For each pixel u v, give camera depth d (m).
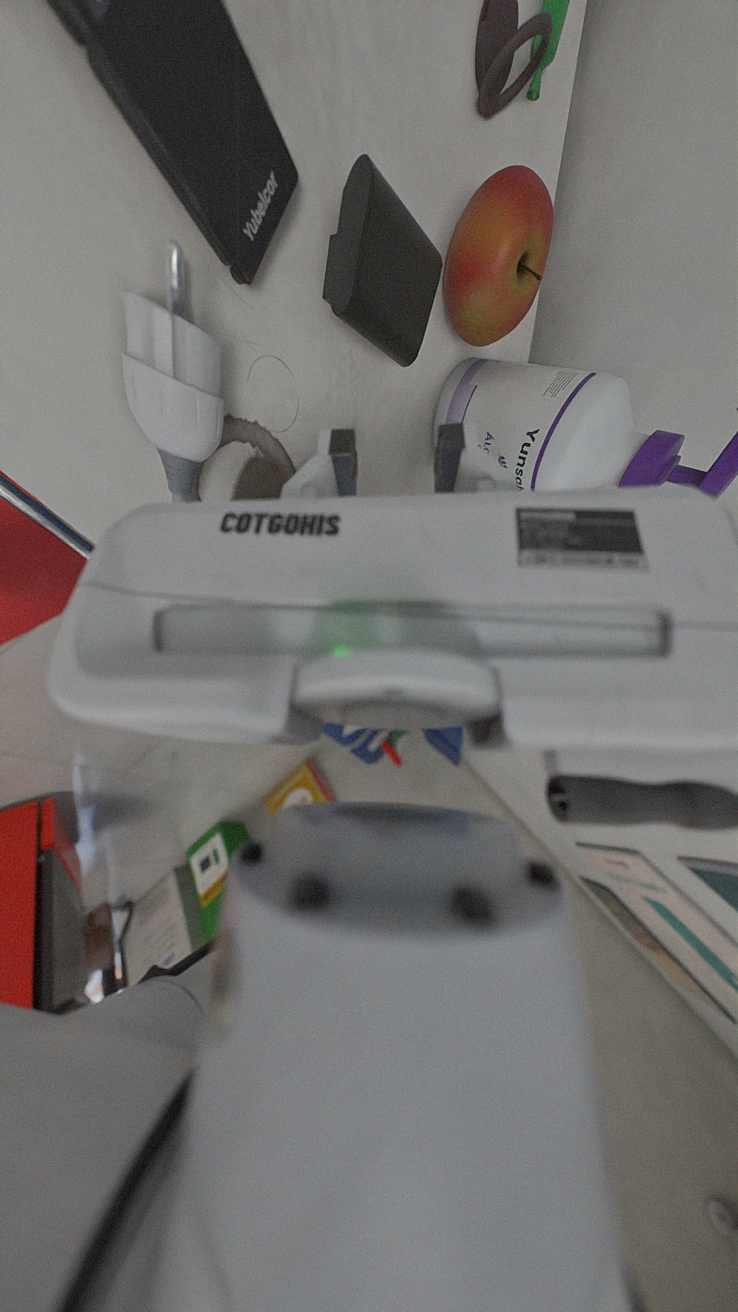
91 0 0.081
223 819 1.983
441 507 0.086
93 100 0.097
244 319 0.147
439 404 0.238
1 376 0.115
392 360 0.201
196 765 1.487
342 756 2.227
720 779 0.071
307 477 0.106
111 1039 0.082
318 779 2.149
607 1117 1.217
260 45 0.108
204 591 0.083
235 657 0.075
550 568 0.077
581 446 0.180
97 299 0.118
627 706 0.064
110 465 0.148
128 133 0.103
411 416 0.235
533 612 0.076
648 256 0.198
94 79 0.095
